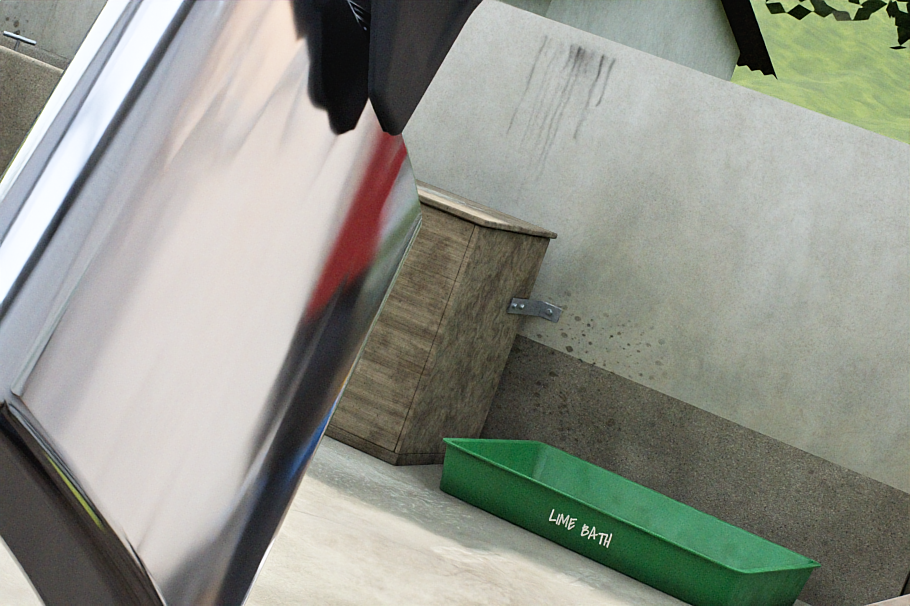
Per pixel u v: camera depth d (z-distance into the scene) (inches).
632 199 254.06
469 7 17.12
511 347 254.74
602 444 254.14
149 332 14.62
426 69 16.80
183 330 14.92
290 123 15.88
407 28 16.42
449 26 17.00
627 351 253.51
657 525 247.37
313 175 16.17
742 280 248.96
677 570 223.65
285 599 174.26
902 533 241.30
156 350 14.68
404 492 228.26
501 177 260.01
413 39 16.54
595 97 256.20
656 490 251.58
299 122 15.97
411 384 239.23
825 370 245.12
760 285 248.19
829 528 244.23
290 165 15.90
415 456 243.16
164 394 14.77
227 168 15.28
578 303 255.90
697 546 245.31
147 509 14.68
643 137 253.89
